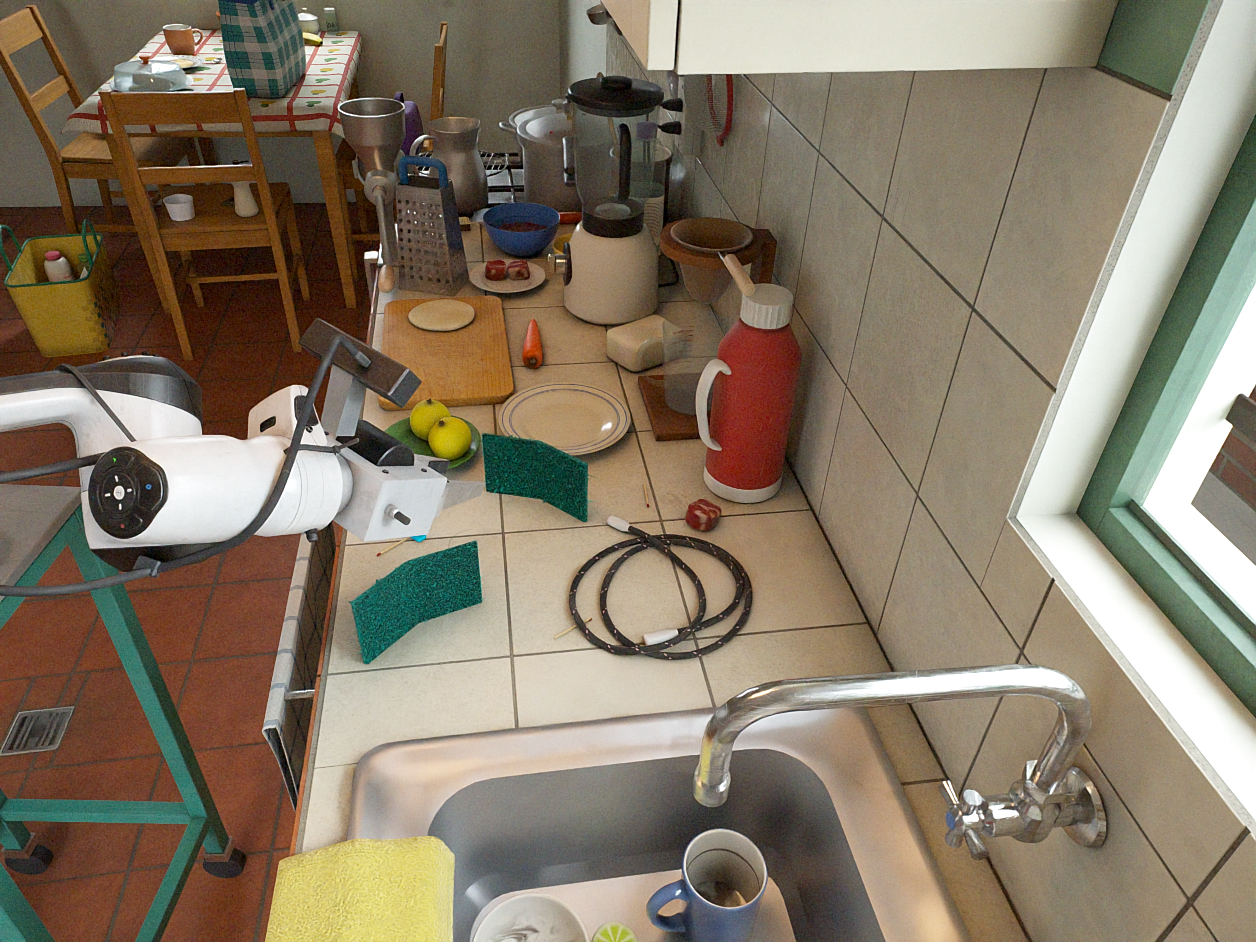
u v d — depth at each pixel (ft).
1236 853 1.725
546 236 5.659
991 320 2.399
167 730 4.659
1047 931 2.355
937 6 1.823
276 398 2.679
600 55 9.304
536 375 4.652
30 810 5.148
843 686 1.736
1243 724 1.885
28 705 6.515
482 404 4.408
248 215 9.875
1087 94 1.982
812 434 3.788
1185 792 1.838
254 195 10.400
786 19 1.793
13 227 13.020
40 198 13.582
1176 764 1.856
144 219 9.440
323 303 11.519
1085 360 2.112
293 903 2.435
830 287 3.486
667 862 3.076
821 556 3.613
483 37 13.124
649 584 3.458
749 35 1.800
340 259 11.039
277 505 2.474
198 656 6.899
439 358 4.655
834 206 3.397
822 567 3.562
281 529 2.541
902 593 3.038
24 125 12.976
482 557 3.551
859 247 3.197
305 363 10.341
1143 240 1.939
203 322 11.025
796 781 2.883
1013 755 2.443
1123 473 2.226
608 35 8.506
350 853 2.510
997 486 2.422
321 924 2.372
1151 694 1.938
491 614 3.310
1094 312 2.033
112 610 4.132
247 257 12.530
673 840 3.065
